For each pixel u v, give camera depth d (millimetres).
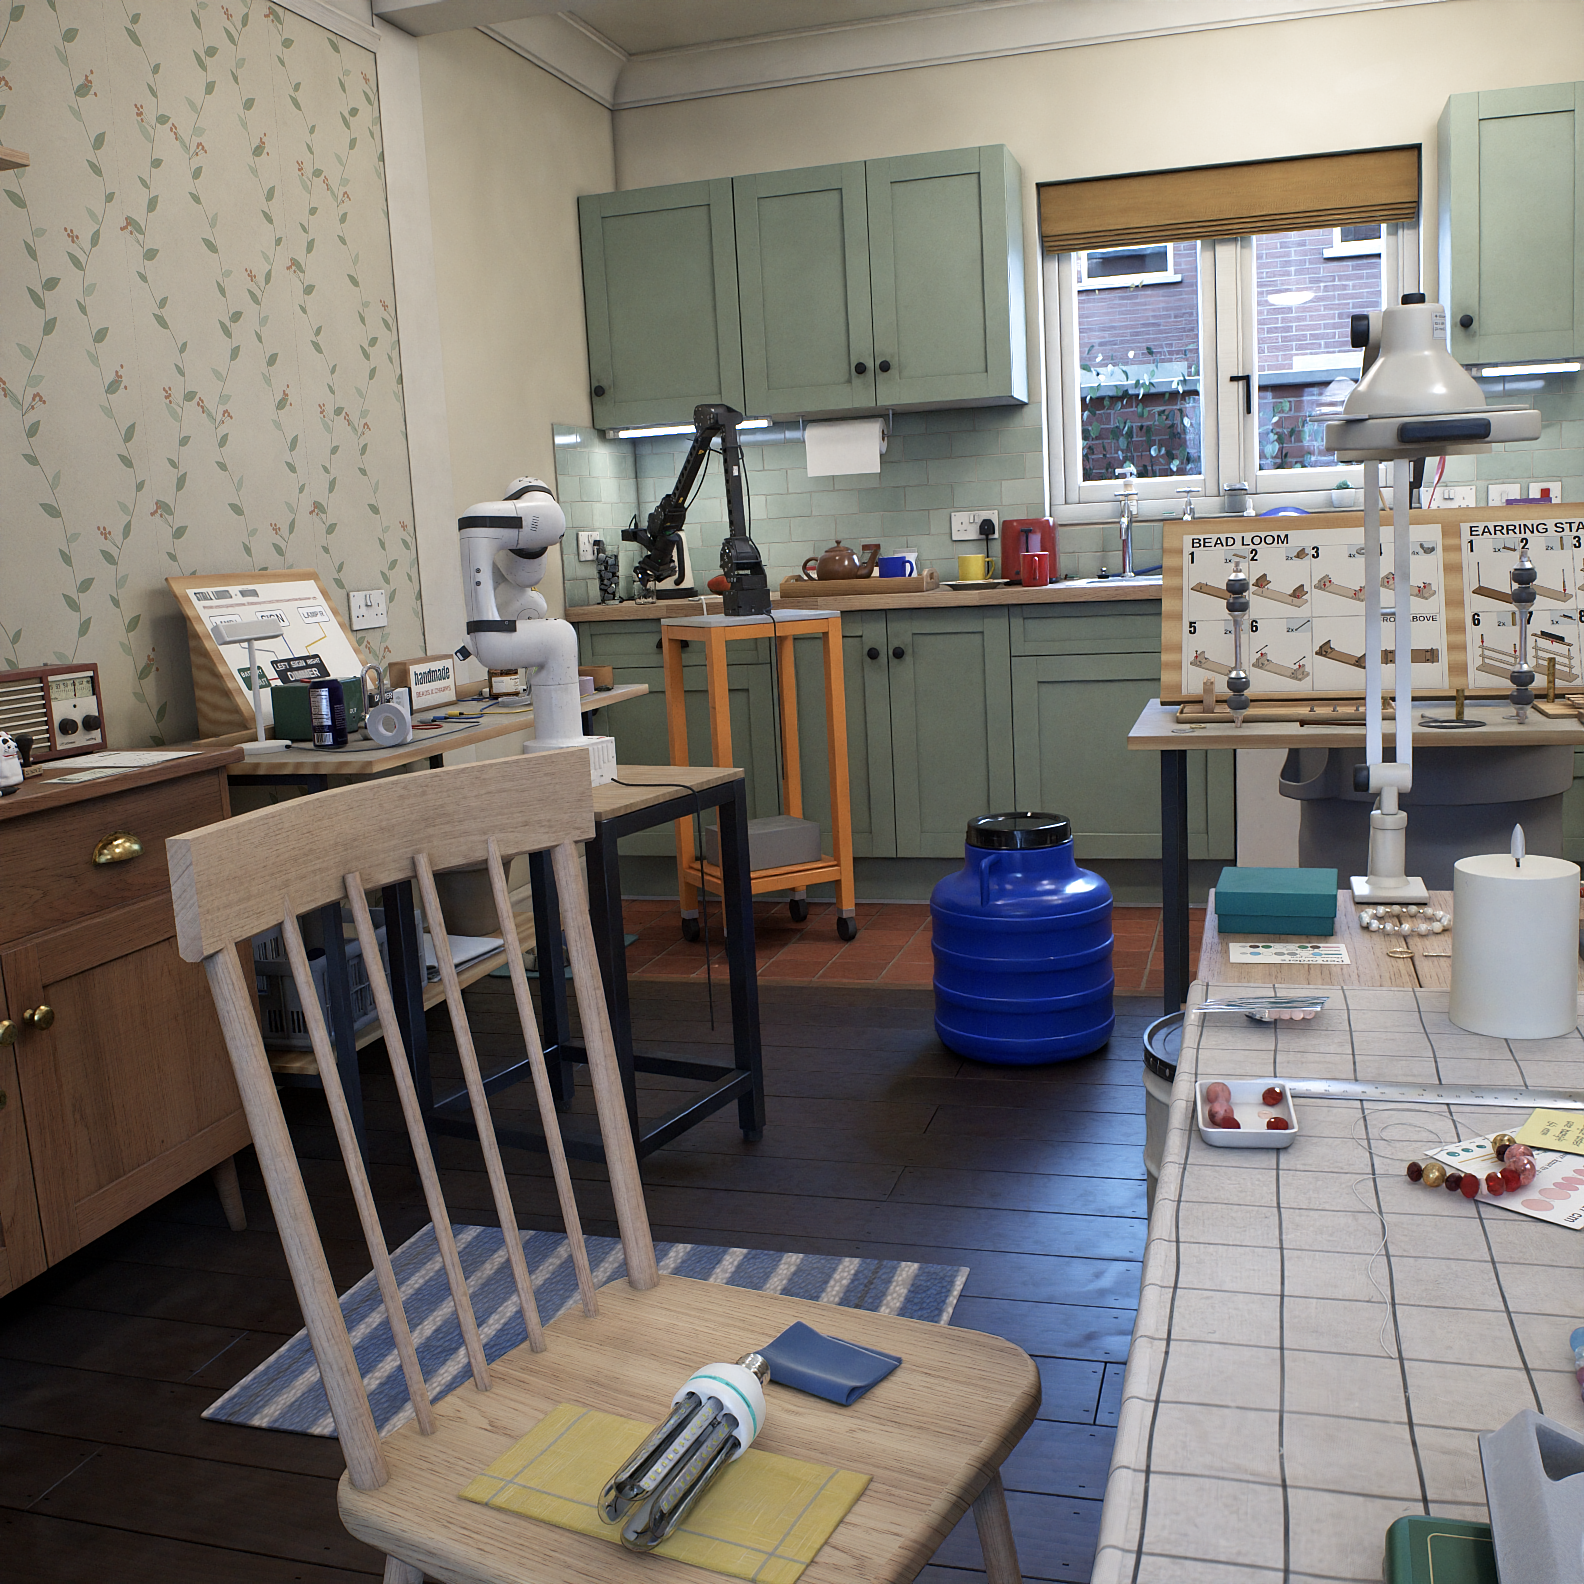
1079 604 4238
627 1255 1316
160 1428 1960
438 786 1214
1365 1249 681
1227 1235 703
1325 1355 596
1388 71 4305
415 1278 2340
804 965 3986
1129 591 4155
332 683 2680
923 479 4871
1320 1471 522
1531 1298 628
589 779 1313
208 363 3048
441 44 3915
